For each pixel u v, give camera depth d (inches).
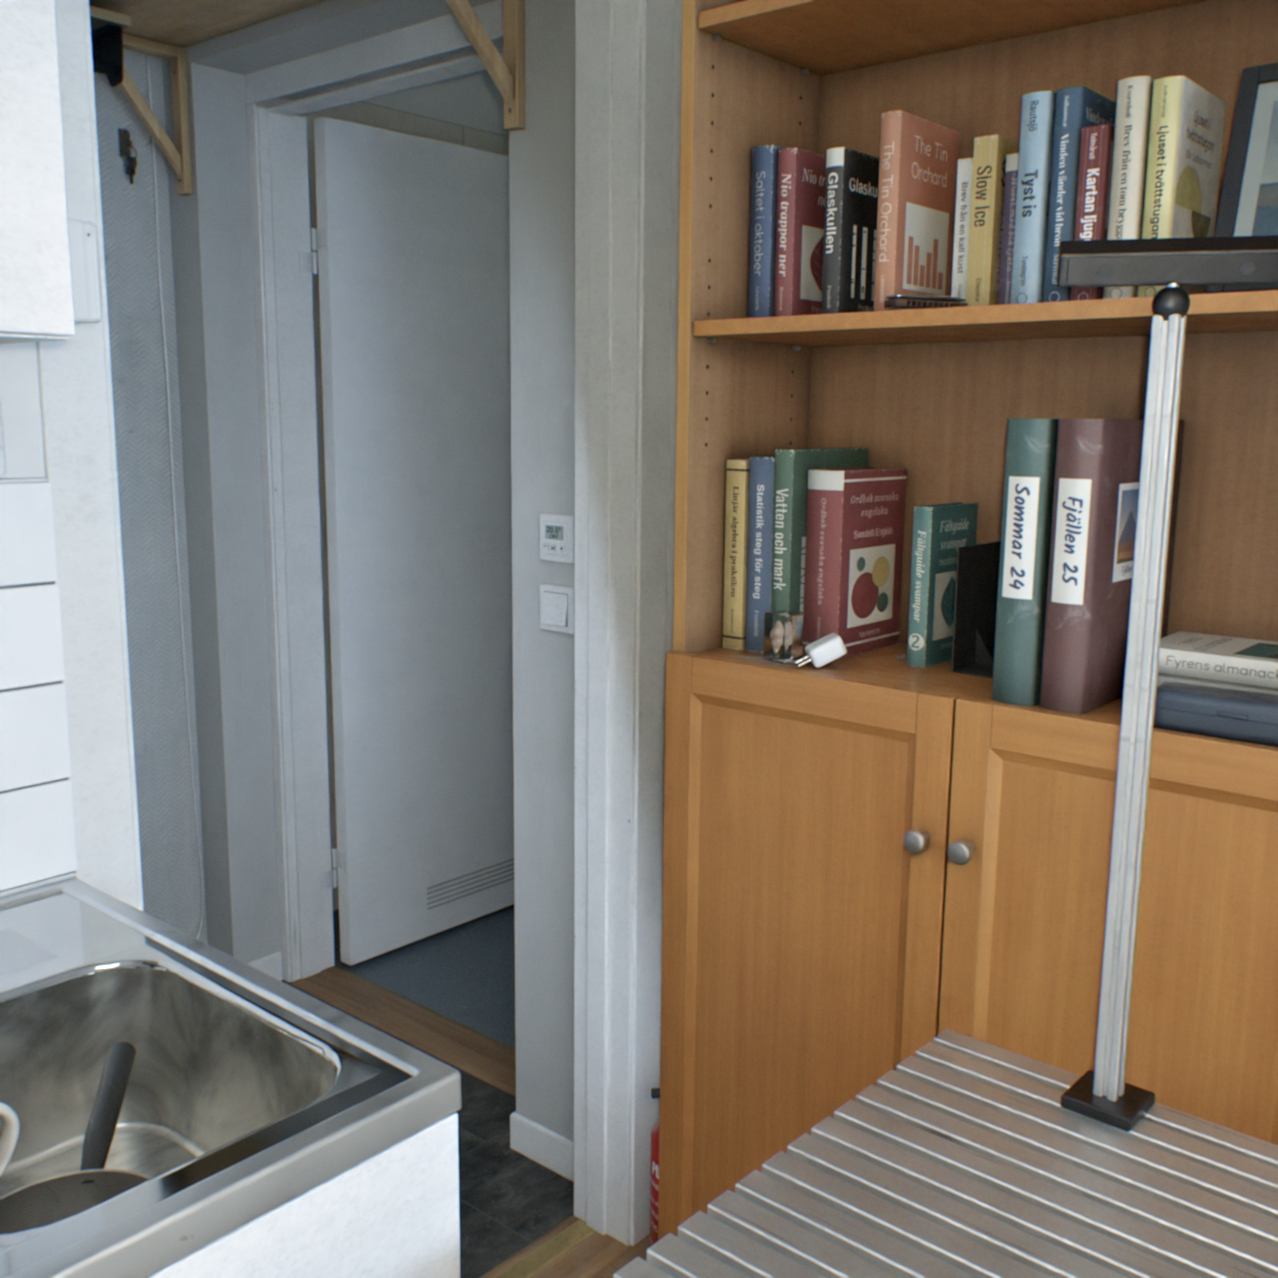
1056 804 51.18
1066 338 59.74
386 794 125.15
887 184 57.66
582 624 79.18
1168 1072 49.54
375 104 121.97
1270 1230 36.62
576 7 73.40
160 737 114.99
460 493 127.62
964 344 63.09
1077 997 51.62
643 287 73.21
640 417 74.47
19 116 33.32
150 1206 30.06
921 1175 39.11
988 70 60.60
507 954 128.85
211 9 94.93
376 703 122.88
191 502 113.37
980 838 53.28
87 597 50.26
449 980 122.79
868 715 56.11
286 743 118.16
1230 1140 41.19
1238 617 56.29
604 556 76.87
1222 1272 34.79
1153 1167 39.85
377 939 126.52
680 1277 34.74
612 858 80.00
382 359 118.57
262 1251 31.89
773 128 63.92
